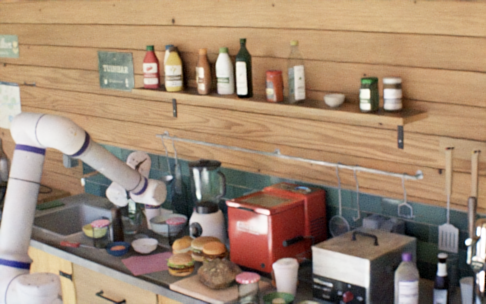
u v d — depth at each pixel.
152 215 4.171
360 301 3.012
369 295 3.001
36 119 3.190
